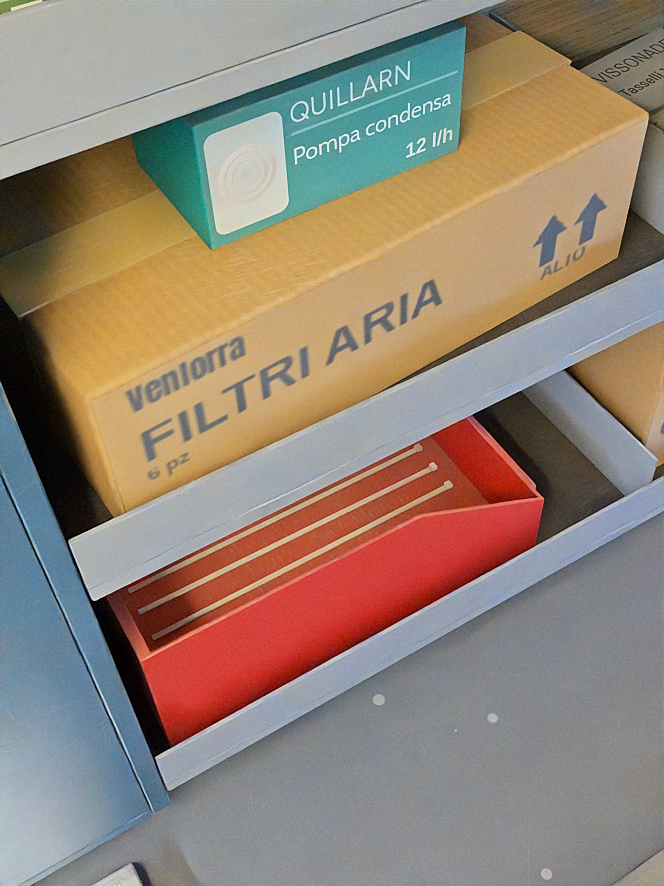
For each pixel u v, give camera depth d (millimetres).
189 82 411
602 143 648
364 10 431
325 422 606
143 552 596
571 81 685
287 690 808
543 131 651
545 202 651
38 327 554
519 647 981
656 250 757
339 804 893
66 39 373
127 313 559
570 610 1005
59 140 398
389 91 581
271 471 608
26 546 540
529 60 702
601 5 1018
